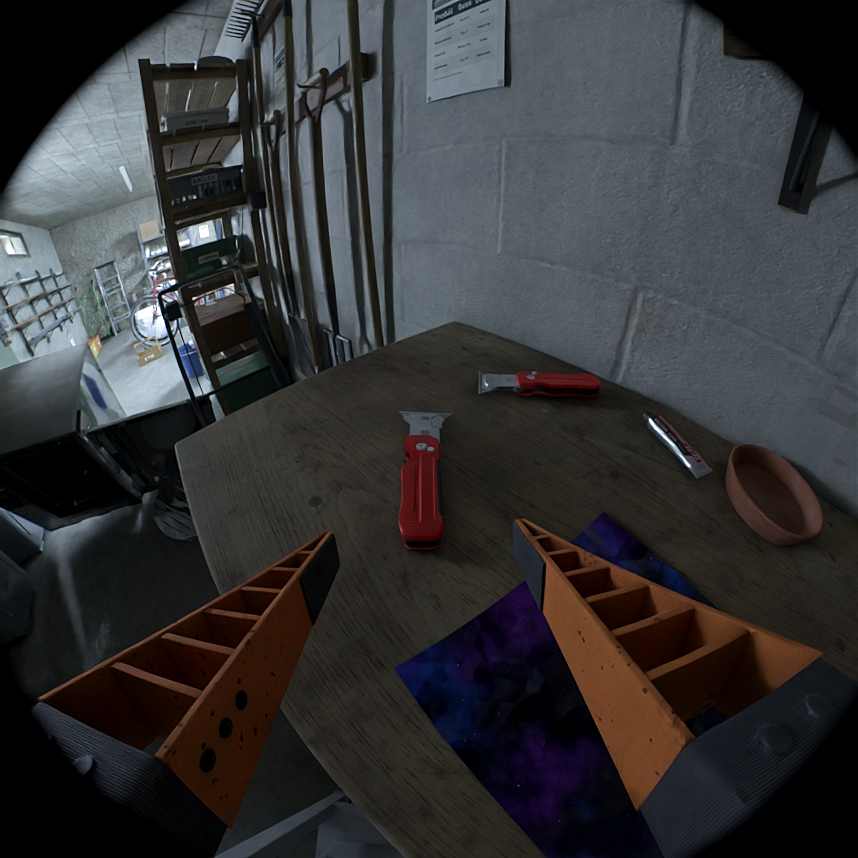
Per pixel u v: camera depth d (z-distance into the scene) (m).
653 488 0.286
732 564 0.205
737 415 0.324
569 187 0.353
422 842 0.084
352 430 0.360
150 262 3.966
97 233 2.945
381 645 0.183
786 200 0.166
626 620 0.063
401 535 0.248
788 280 0.208
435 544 0.239
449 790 0.109
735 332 0.288
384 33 0.344
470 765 0.120
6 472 0.574
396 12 0.301
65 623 0.654
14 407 0.572
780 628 0.146
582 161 0.318
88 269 3.102
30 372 0.654
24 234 1.653
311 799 0.465
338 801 0.400
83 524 1.055
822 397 0.220
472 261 0.543
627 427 0.364
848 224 0.131
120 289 3.629
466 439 0.348
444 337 0.566
